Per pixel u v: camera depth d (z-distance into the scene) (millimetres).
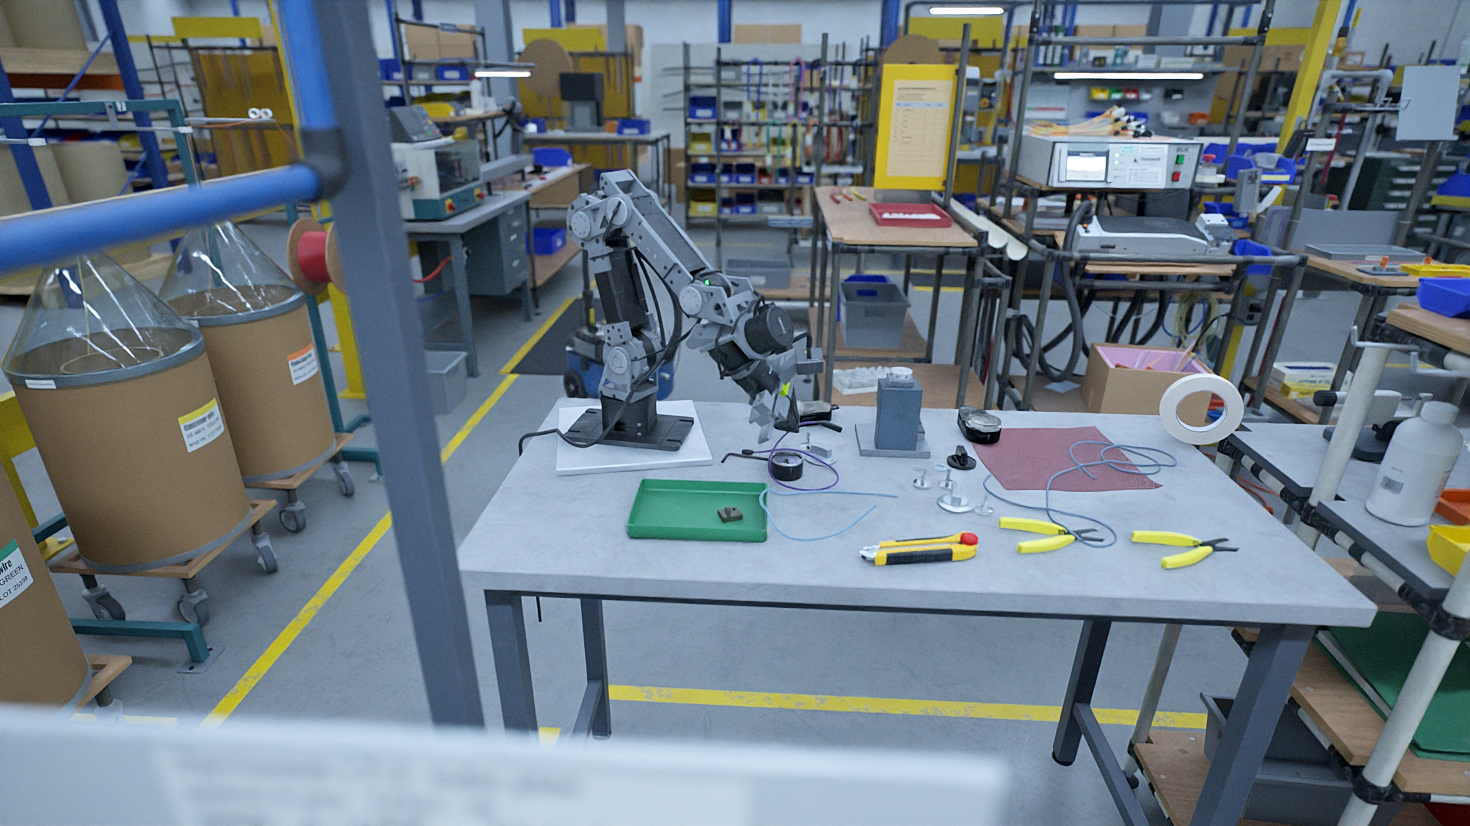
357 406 3706
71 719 260
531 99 9587
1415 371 890
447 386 3578
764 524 1122
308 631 2206
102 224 359
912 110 2844
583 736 1615
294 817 267
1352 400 1089
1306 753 1614
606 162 9870
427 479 692
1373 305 2770
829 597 1005
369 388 654
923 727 1885
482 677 2040
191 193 418
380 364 644
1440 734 1069
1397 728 1001
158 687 2004
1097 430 1432
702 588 1013
